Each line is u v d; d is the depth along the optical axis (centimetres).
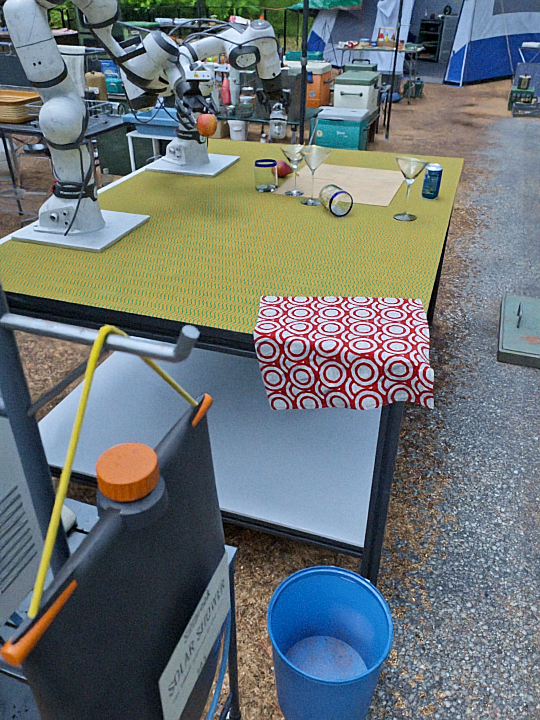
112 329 43.7
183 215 208.9
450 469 224.7
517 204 492.0
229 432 204.9
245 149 290.8
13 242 186.1
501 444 237.1
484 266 385.3
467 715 150.3
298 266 172.0
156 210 213.2
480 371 281.4
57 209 186.5
